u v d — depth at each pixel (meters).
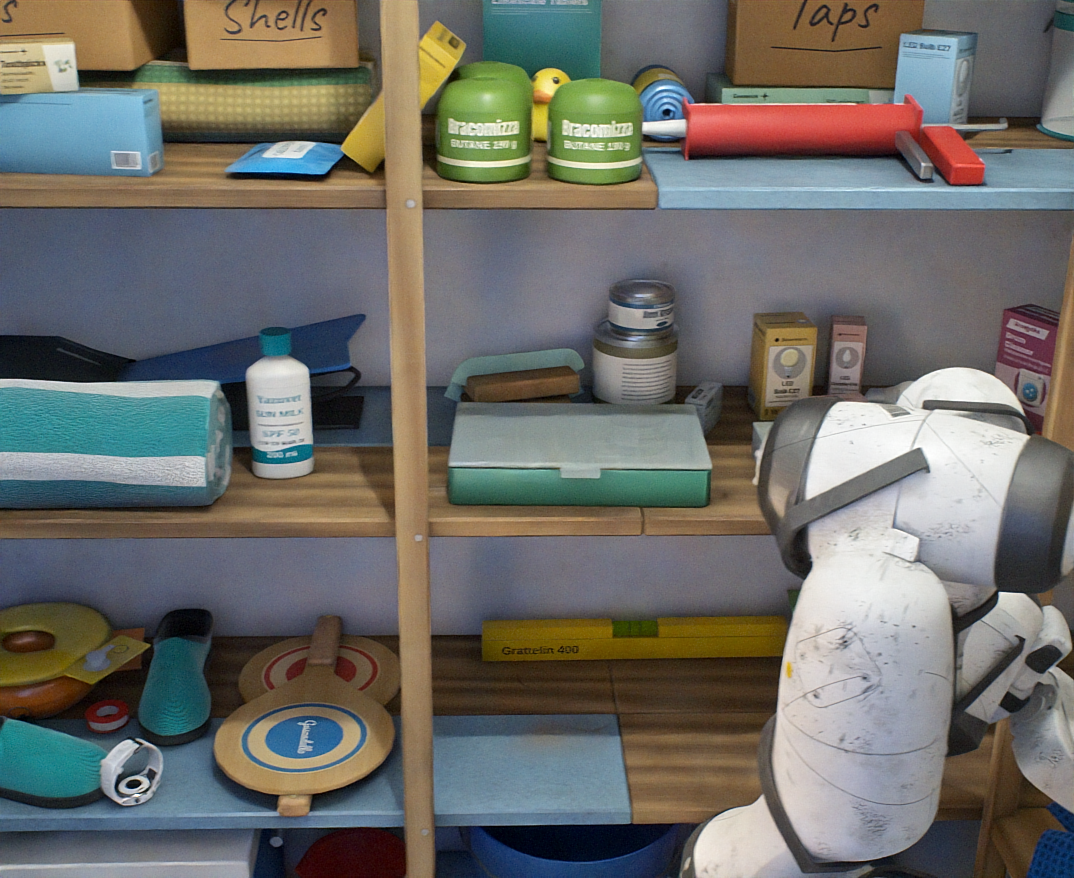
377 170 1.376
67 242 1.714
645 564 1.903
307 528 1.441
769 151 1.432
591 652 1.868
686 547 1.895
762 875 0.973
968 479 0.895
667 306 1.658
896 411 0.945
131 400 1.438
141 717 1.699
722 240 1.738
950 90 1.466
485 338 1.776
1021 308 1.686
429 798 1.545
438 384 1.797
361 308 1.757
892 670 0.869
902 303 1.776
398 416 1.377
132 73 1.457
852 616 0.871
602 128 1.303
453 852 2.061
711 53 1.654
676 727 1.732
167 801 1.589
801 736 0.911
